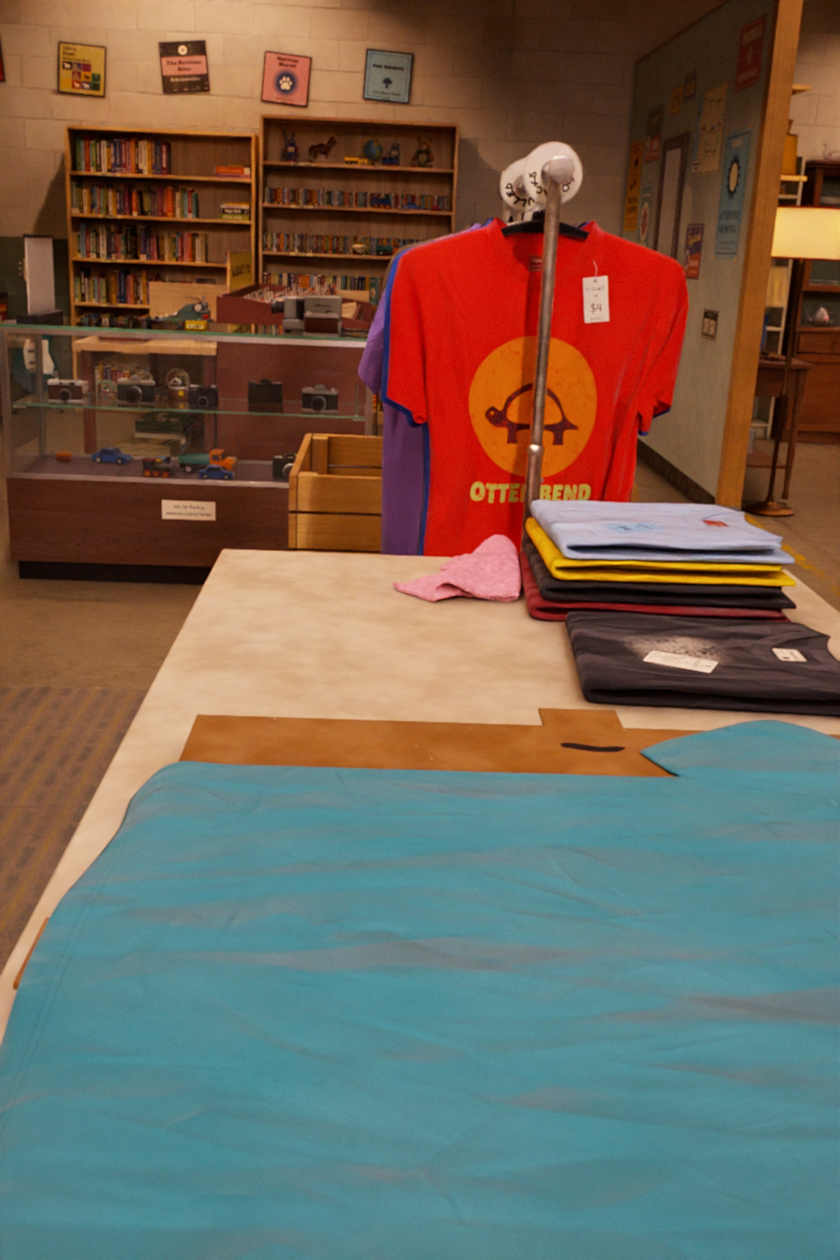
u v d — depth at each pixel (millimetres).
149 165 8637
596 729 1067
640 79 8613
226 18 8609
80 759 3155
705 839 864
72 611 4373
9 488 4612
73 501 4633
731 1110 591
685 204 7206
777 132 5734
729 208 6273
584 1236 511
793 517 6514
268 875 789
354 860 813
